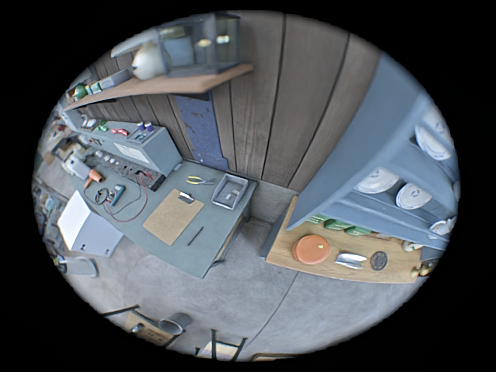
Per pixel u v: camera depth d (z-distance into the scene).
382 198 0.503
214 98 0.482
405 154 0.221
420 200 0.404
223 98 0.471
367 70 0.199
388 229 0.428
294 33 0.180
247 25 0.181
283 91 0.375
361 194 0.509
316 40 0.181
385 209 0.475
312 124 0.446
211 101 0.494
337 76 0.273
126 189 0.874
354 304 1.023
